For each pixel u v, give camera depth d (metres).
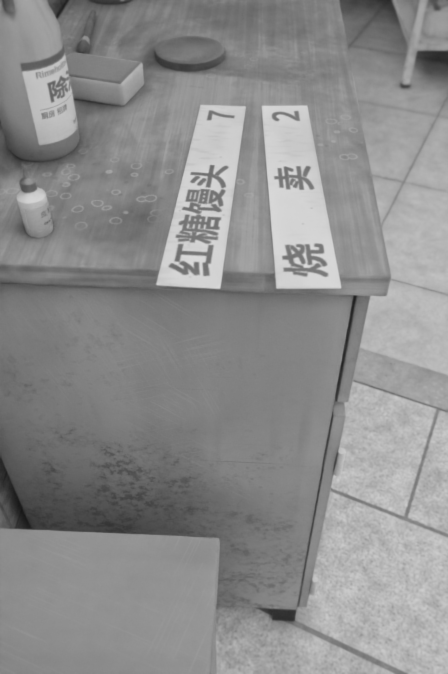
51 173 0.697
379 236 0.617
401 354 1.605
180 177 0.691
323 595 1.186
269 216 0.640
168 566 0.631
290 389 0.710
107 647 0.579
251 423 0.756
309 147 0.731
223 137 0.748
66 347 0.681
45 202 0.599
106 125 0.771
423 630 1.144
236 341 0.661
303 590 1.067
